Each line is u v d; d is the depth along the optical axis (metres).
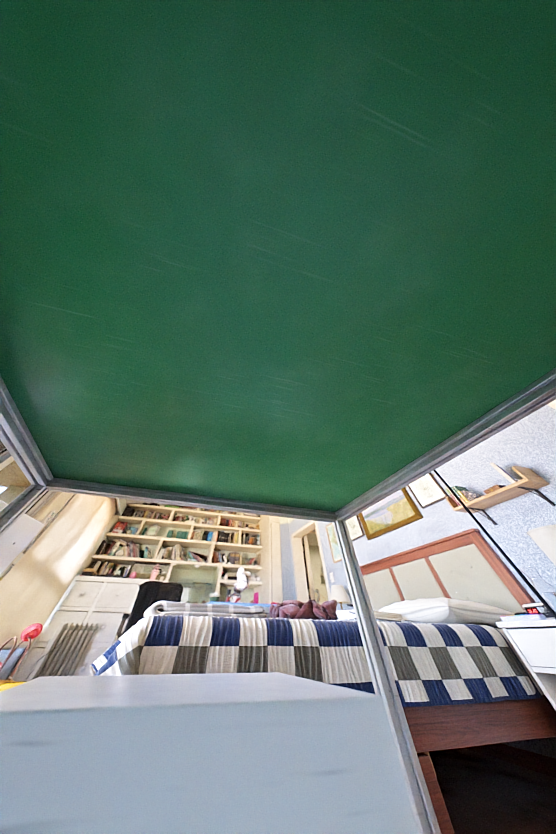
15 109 0.200
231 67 0.185
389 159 0.219
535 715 0.953
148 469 0.619
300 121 0.204
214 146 0.214
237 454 0.567
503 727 0.892
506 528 1.543
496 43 0.177
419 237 0.261
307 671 0.836
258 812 0.144
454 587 1.672
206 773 0.150
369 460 0.582
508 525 1.539
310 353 0.367
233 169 0.225
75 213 0.248
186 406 0.452
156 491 0.698
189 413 0.466
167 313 0.324
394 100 0.195
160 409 0.458
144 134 0.209
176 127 0.206
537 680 0.992
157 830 0.132
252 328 0.338
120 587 3.202
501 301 0.310
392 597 2.081
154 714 0.163
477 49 0.178
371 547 2.536
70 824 0.127
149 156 0.219
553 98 0.194
